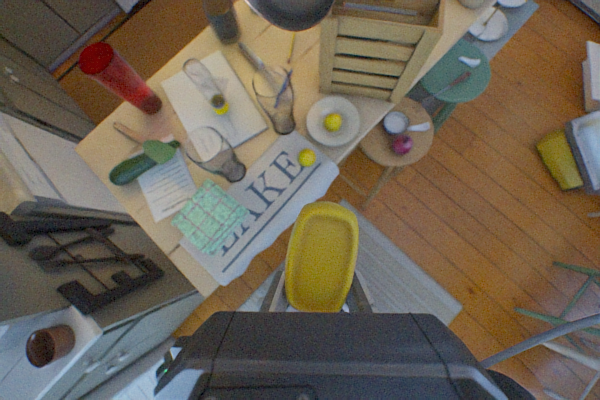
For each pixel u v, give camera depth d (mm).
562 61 1525
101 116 1623
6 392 486
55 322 508
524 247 1344
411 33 388
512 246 1349
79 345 497
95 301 541
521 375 1236
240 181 552
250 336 74
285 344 70
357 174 1467
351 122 550
